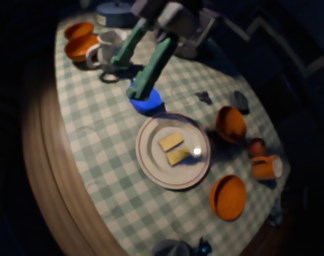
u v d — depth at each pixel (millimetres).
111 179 263
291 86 1210
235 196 323
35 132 440
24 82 461
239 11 1204
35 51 777
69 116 269
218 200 321
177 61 455
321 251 334
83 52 328
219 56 587
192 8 106
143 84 157
